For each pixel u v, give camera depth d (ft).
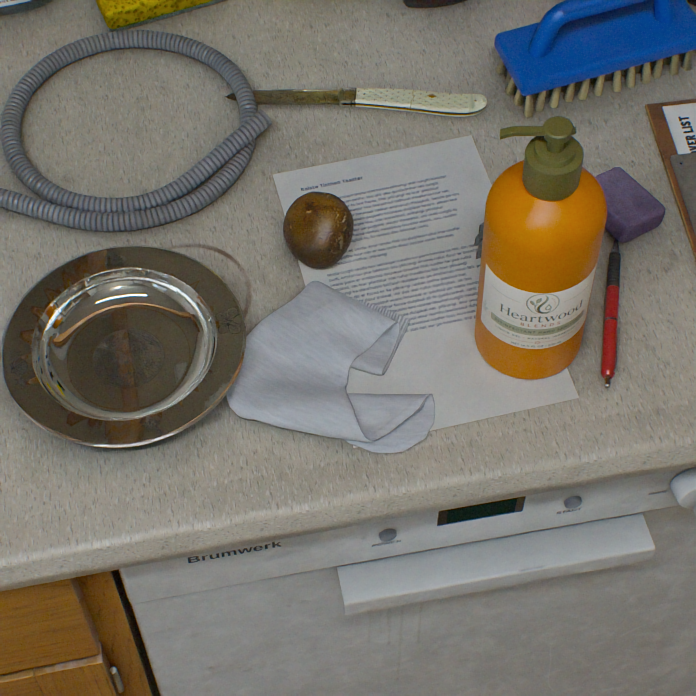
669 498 3.651
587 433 3.240
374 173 3.693
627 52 3.745
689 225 3.577
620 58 3.738
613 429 3.246
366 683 4.450
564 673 4.744
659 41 3.767
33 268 3.521
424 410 3.271
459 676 4.567
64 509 3.140
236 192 3.661
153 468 3.197
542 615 4.248
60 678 3.754
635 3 3.705
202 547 3.141
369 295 3.469
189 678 4.108
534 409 3.282
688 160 3.666
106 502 3.149
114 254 3.442
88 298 3.432
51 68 3.865
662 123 3.773
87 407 3.278
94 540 3.089
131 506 3.140
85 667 3.727
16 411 3.285
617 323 3.395
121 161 3.722
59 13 4.034
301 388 3.282
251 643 3.981
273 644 4.020
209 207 3.632
